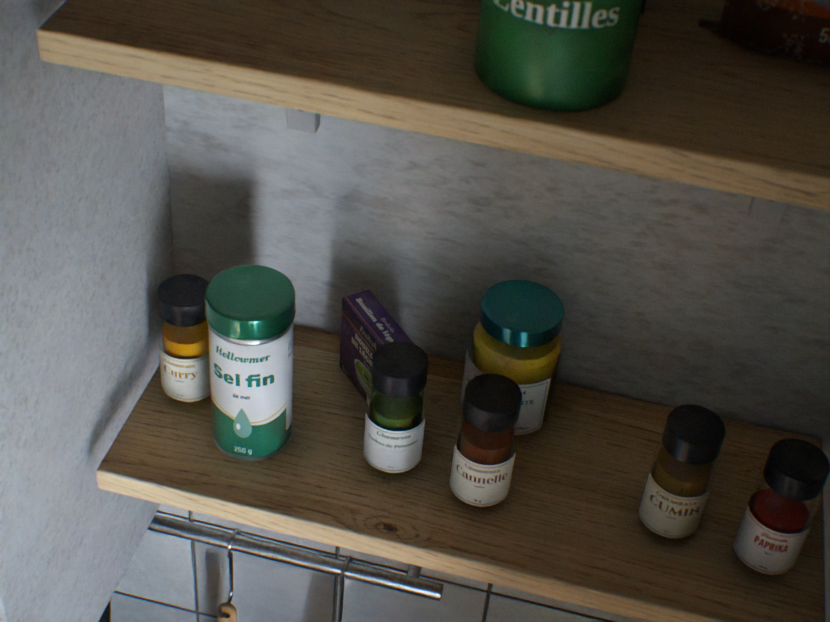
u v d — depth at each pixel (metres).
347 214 0.953
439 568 0.869
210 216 0.987
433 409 0.966
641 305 0.938
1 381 0.757
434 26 0.705
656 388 0.985
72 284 0.831
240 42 0.675
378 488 0.900
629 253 0.912
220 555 1.245
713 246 0.891
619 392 0.997
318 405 0.961
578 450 0.943
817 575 0.866
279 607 1.274
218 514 0.892
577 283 0.940
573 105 0.639
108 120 0.833
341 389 0.976
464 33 0.701
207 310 0.841
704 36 0.718
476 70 0.662
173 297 0.891
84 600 0.977
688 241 0.893
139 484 0.893
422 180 0.917
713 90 0.670
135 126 0.882
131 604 1.337
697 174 0.628
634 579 0.853
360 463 0.918
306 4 0.715
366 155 0.915
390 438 0.875
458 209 0.925
